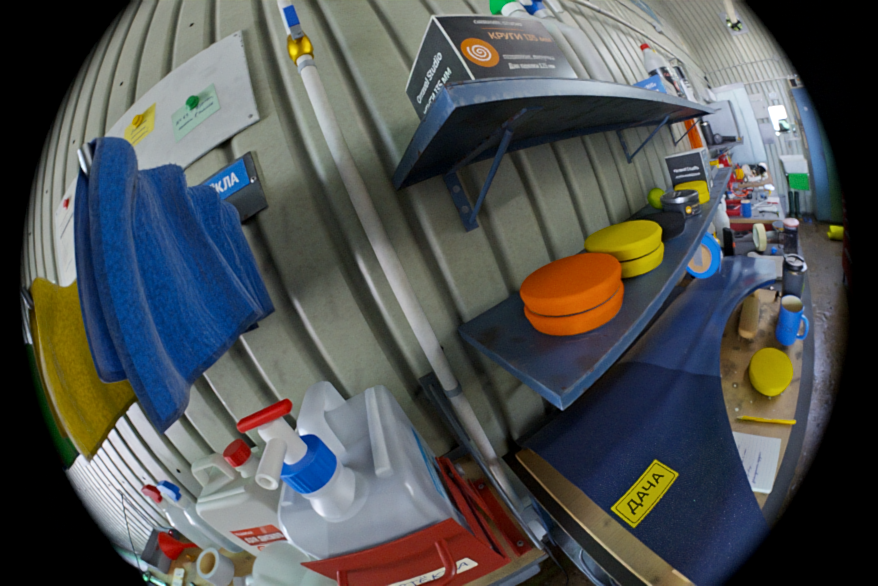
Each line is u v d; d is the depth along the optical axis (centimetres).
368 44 31.4
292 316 34.8
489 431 46.8
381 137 35.8
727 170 46.5
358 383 37.7
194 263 15.0
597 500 20.1
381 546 12.1
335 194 33.9
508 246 43.3
